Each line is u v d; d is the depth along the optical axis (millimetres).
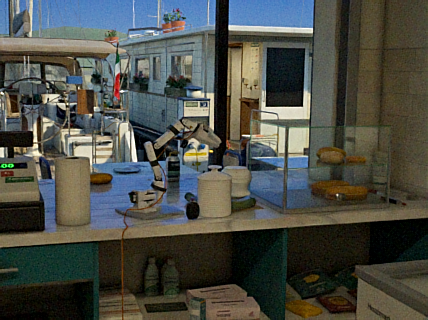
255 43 11606
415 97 2712
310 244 2944
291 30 9979
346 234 2997
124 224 2143
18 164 2191
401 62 2798
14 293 2551
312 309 2501
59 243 2039
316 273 2792
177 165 2966
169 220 2209
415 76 2708
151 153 2273
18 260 2016
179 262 2754
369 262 3050
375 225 2993
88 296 2247
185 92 11236
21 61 13027
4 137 2275
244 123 12226
